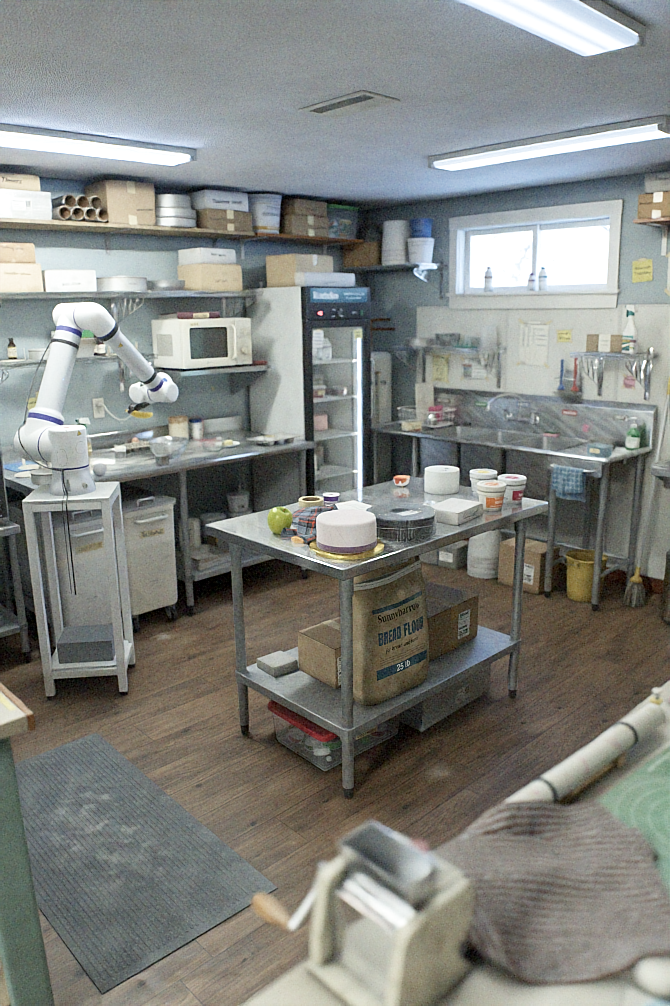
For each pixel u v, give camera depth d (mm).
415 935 836
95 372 4497
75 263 4297
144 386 3883
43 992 1701
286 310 4832
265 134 3244
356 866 905
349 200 5261
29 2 1769
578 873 1074
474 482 3278
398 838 917
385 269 5706
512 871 1063
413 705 2866
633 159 3825
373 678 2761
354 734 2649
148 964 1993
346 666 2575
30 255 3829
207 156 3678
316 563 2482
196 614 4409
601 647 3886
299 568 5177
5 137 2933
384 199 5234
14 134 2950
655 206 3962
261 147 3503
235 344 4603
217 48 2151
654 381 4392
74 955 2020
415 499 3262
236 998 1893
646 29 2006
